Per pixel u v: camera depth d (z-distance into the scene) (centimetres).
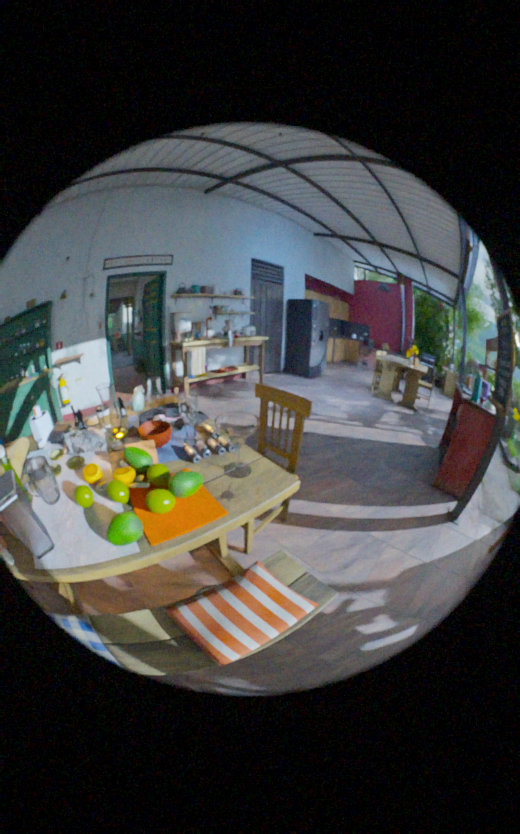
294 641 46.4
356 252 458.3
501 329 39.9
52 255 123.0
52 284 152.7
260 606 39.5
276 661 33.5
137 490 50.7
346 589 73.8
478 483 71.0
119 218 170.3
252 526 94.7
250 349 441.2
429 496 125.4
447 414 295.7
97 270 198.5
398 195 80.2
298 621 36.7
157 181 149.0
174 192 195.5
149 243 231.1
